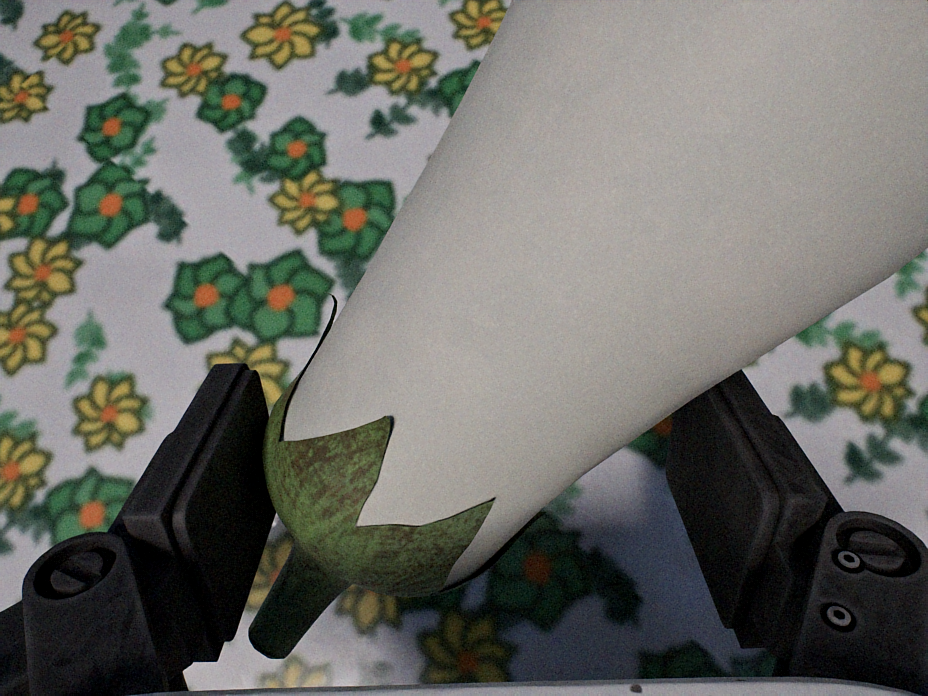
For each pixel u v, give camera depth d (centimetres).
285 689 6.1
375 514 9.8
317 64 22.3
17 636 7.8
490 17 22.4
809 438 17.9
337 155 21.2
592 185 7.8
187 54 22.7
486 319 8.8
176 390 19.3
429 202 9.5
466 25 22.4
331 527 10.0
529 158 8.2
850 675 6.5
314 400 10.5
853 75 6.7
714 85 7.0
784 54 6.7
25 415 19.3
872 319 18.7
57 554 8.2
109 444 18.9
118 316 20.0
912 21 6.4
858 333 18.6
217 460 9.8
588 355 8.7
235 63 22.5
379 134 21.4
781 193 7.3
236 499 10.5
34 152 21.9
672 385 9.3
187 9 23.3
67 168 21.7
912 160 7.2
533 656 16.7
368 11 22.8
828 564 7.7
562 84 7.9
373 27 22.6
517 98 8.4
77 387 19.5
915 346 18.4
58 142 22.0
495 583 17.3
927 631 6.9
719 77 7.0
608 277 8.1
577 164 7.9
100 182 21.4
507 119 8.5
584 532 17.5
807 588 7.9
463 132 9.2
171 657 8.8
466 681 16.7
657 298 8.2
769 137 7.0
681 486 12.1
